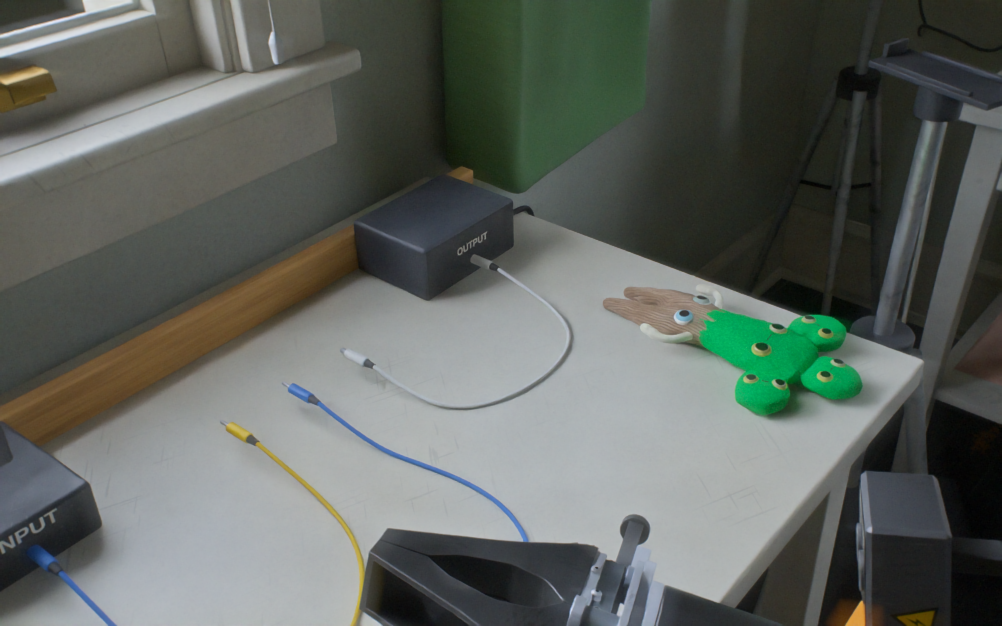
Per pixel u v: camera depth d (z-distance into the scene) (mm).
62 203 999
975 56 2062
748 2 1959
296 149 1196
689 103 1923
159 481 912
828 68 2255
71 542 848
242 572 825
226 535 858
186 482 910
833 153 2334
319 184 1266
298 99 1172
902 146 2230
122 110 1038
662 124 1873
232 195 1170
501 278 1170
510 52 1248
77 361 1057
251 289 1078
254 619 788
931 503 335
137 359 998
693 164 2024
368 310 1122
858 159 2304
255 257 1228
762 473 905
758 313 1104
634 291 1117
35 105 1014
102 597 810
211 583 817
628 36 1501
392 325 1098
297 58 1150
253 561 834
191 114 1035
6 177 922
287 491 897
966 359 1844
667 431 951
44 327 1051
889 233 2330
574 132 1461
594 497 884
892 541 321
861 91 1873
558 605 382
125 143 989
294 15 1128
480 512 871
